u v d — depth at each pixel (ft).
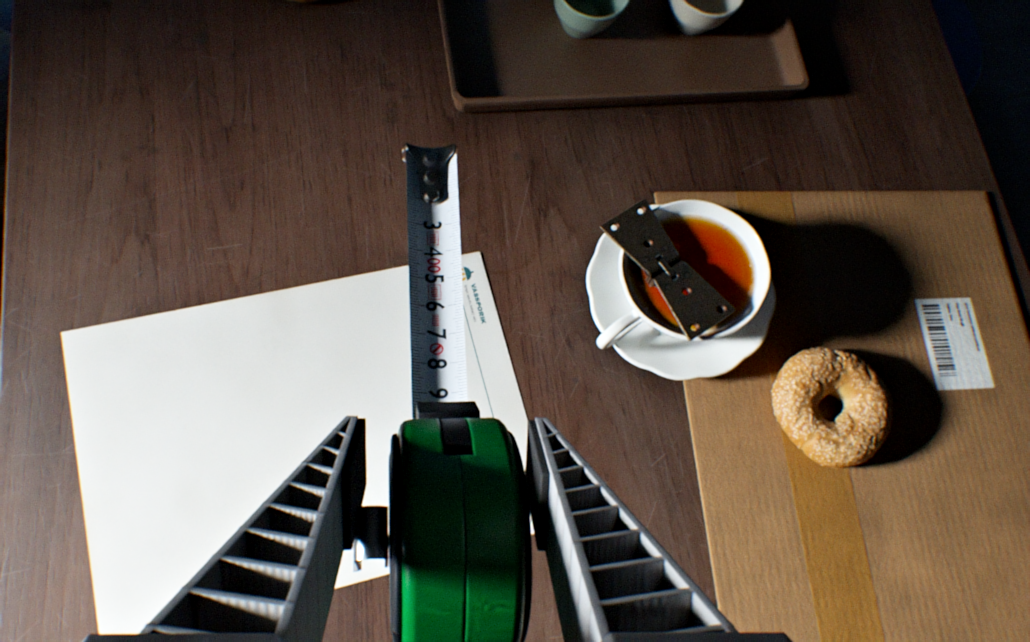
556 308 1.951
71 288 1.800
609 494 0.520
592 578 0.420
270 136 1.986
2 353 1.735
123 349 1.772
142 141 1.934
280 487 0.517
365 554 0.588
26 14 1.996
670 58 2.217
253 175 1.947
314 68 2.064
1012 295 2.134
